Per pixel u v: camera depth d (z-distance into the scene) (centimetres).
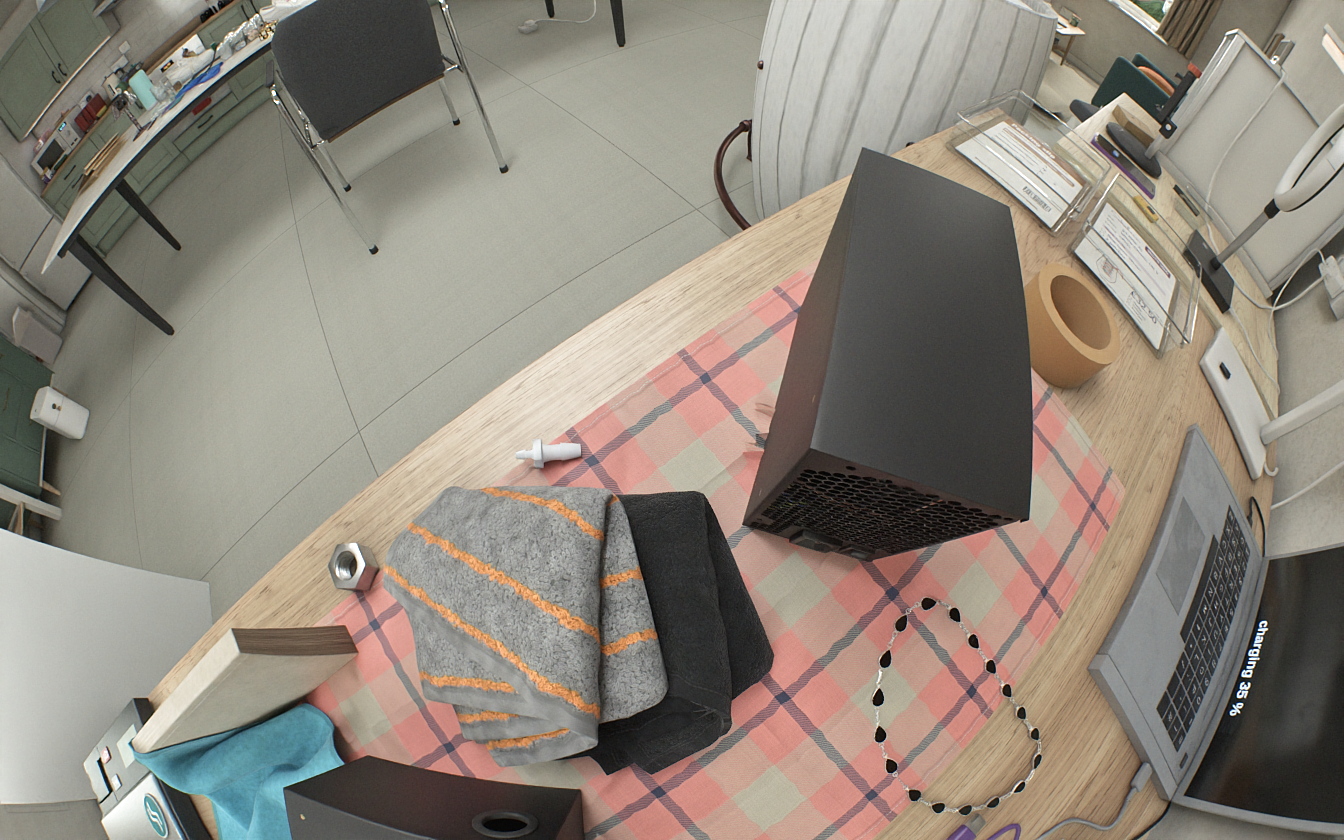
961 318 15.6
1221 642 20.6
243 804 17.4
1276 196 21.0
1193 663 20.5
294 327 121.5
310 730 21.3
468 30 203.4
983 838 19.3
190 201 162.2
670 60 174.7
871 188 18.0
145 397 113.0
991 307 15.8
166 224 157.3
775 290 34.0
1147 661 21.5
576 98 161.8
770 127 95.6
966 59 55.7
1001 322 15.6
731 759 22.6
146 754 10.6
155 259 145.6
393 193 142.9
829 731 23.0
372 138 159.9
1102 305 29.3
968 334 15.3
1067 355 28.3
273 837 15.6
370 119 167.4
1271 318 39.3
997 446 13.7
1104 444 29.7
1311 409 18.9
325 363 116.2
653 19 196.5
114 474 100.2
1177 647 21.5
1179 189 48.2
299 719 20.8
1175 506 26.0
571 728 16.9
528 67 175.6
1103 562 26.1
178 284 135.1
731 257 35.3
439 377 114.0
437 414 110.2
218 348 119.9
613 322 33.0
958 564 26.6
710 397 30.8
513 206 136.8
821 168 91.5
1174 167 49.2
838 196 38.4
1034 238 38.1
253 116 194.3
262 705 18.5
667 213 134.5
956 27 51.2
